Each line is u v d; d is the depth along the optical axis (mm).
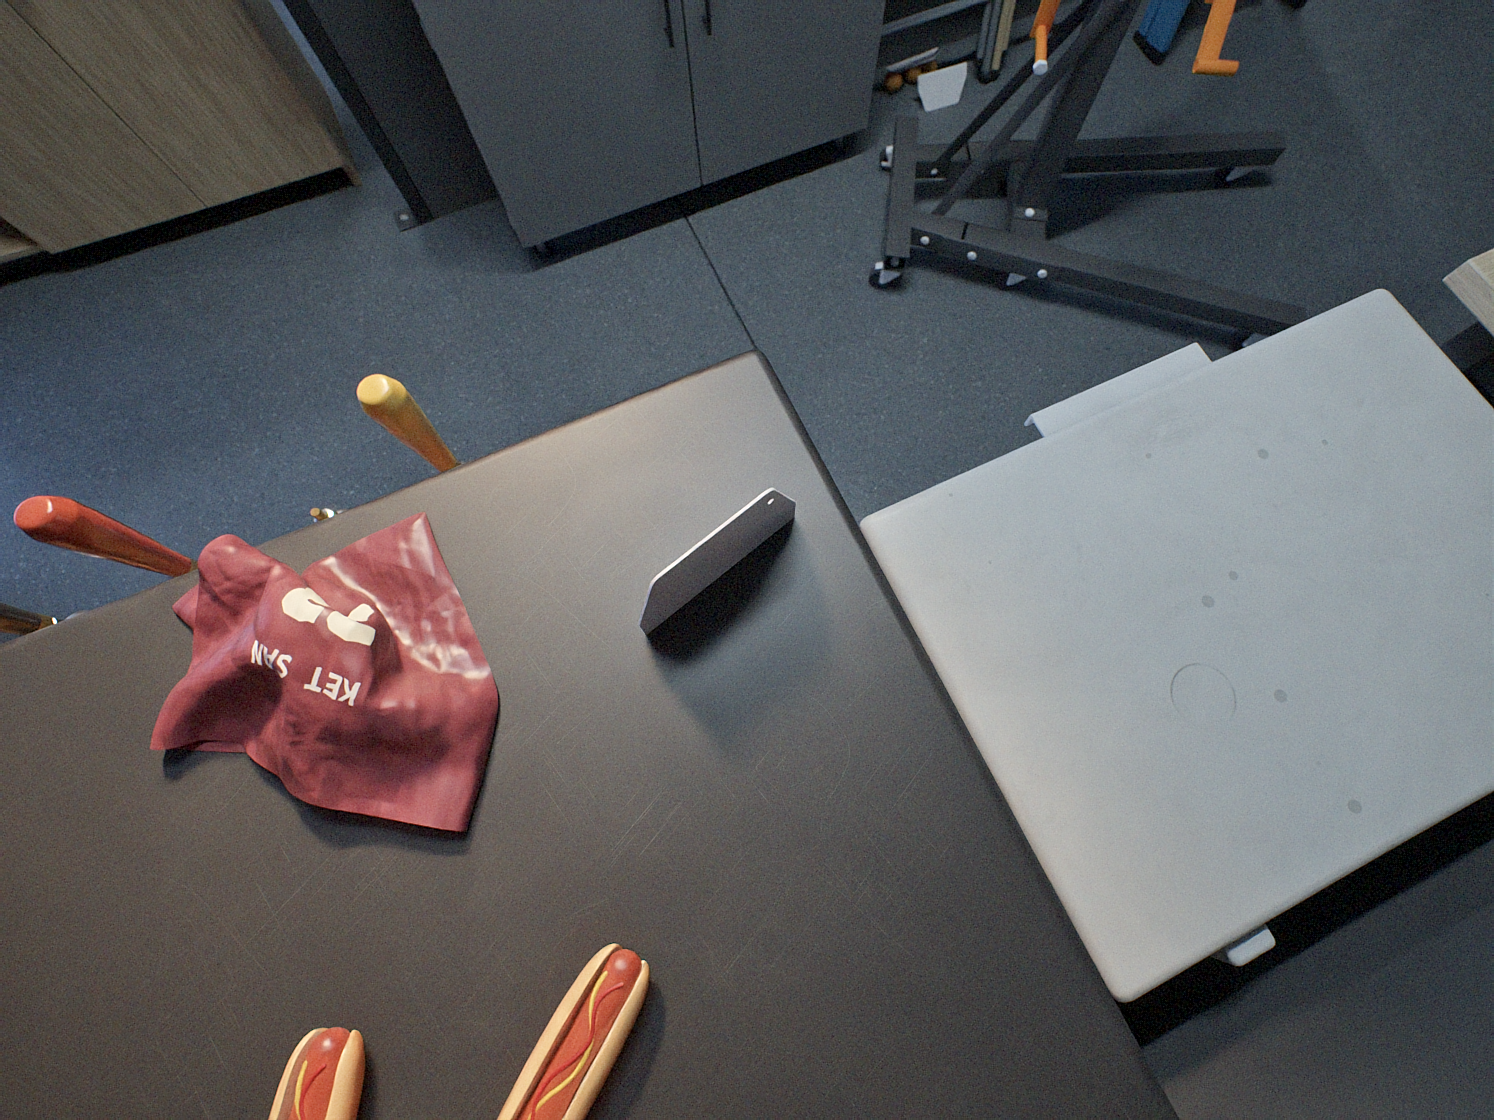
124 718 539
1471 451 843
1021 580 783
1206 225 2007
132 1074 471
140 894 503
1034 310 1906
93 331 1826
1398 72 2198
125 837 514
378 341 1835
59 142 1605
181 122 1666
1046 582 782
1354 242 1998
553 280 1904
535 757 537
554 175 1662
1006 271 1835
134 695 545
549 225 1780
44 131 1578
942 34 2162
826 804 531
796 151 1921
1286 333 892
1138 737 733
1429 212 2034
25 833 514
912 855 521
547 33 1385
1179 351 900
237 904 502
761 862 517
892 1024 487
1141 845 701
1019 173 1870
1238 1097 649
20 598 1609
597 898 508
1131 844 701
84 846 512
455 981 490
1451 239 2006
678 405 631
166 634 559
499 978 491
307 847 514
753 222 1977
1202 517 810
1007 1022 489
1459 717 746
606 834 521
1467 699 752
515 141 1548
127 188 1736
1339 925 836
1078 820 707
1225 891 689
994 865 520
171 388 1781
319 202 1968
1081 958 503
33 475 1701
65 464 1711
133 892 503
